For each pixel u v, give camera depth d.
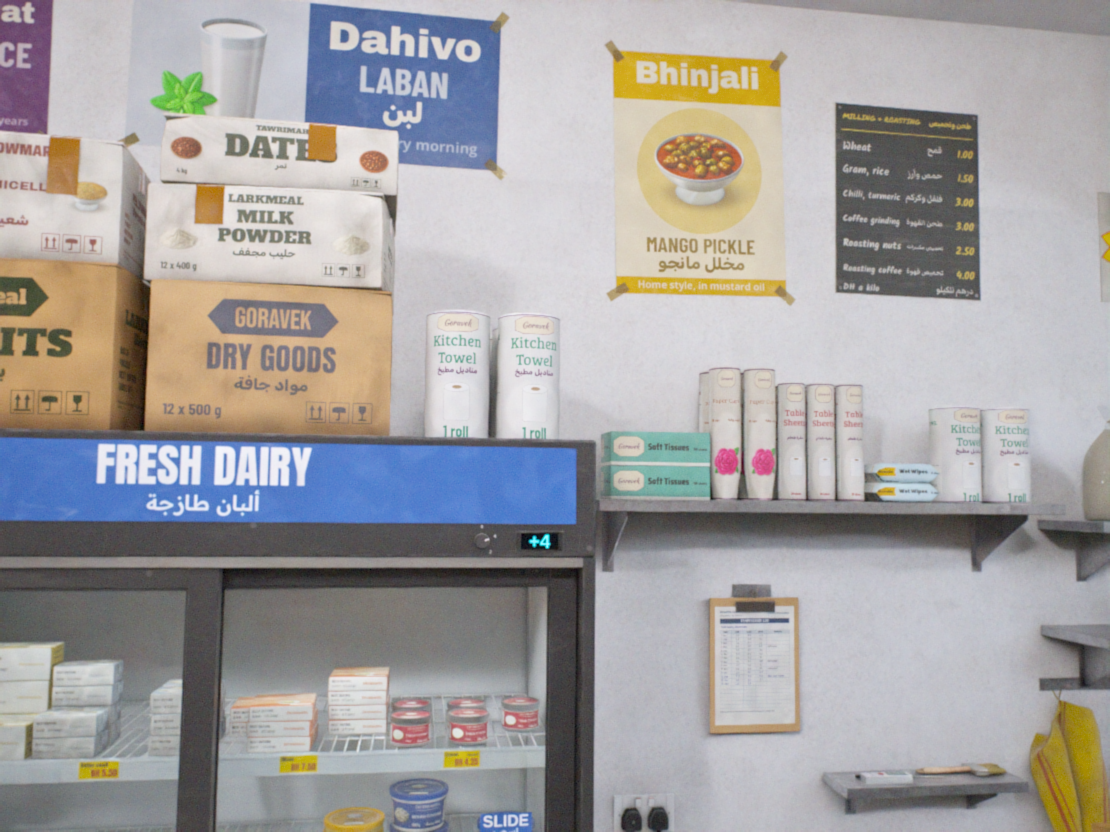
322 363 1.590
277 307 1.582
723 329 2.335
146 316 1.666
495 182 2.277
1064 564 2.424
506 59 2.305
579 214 2.302
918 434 2.391
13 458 1.426
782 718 2.259
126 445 1.452
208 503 1.463
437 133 2.263
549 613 1.582
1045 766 2.317
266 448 1.483
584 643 1.534
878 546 2.352
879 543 2.353
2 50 2.129
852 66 2.442
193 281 1.561
